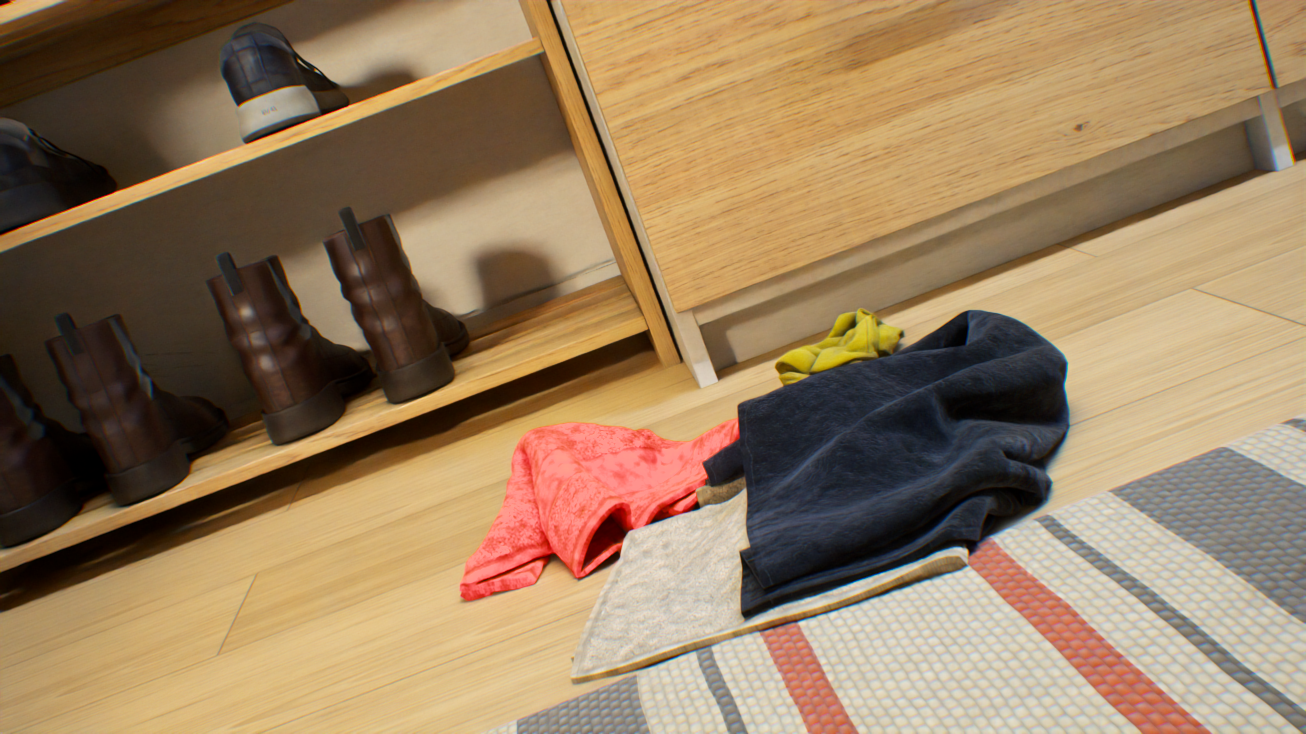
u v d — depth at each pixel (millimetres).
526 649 953
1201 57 1387
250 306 1527
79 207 1469
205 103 1794
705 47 1342
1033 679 687
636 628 900
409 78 1811
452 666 970
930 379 994
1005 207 1419
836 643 793
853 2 1347
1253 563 718
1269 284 1124
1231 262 1210
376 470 1574
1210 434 896
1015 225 1464
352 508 1456
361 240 1509
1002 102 1377
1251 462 826
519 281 1871
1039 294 1320
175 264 1827
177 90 1789
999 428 923
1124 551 777
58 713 1167
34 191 1488
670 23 1335
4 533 1541
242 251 1832
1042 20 1366
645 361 1616
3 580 1653
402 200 1838
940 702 697
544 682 894
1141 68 1383
